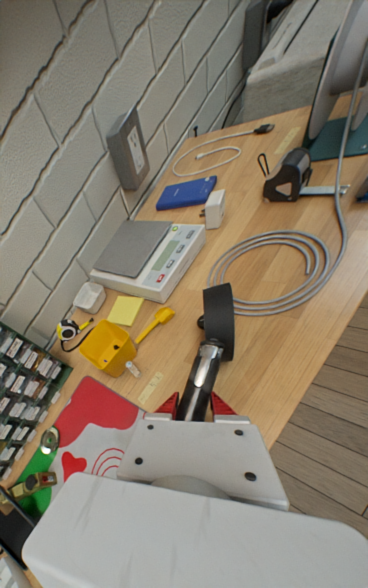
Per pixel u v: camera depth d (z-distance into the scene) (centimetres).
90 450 41.2
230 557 5.1
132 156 46.5
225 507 6.3
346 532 5.1
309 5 50.0
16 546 39.8
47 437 46.7
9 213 39.0
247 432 15.4
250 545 5.3
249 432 15.3
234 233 41.6
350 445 85.6
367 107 32.7
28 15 30.2
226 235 42.3
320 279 31.4
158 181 61.0
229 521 5.9
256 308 34.5
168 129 55.5
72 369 50.7
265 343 32.7
